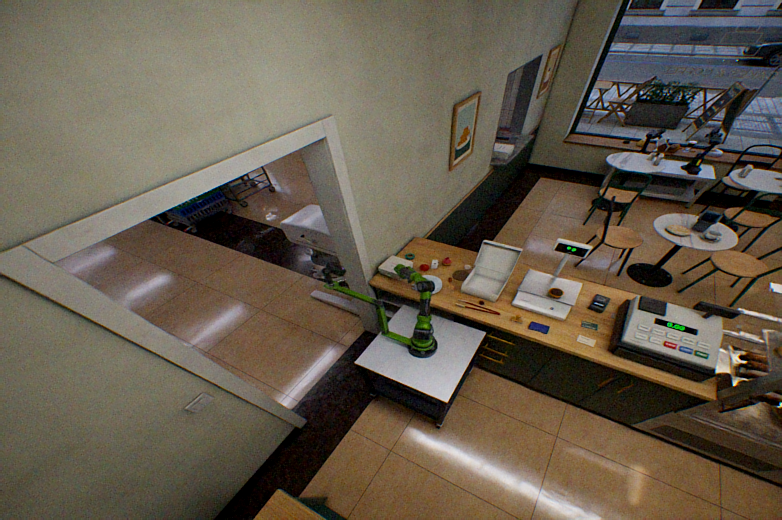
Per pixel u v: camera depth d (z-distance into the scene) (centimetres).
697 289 309.4
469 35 183.1
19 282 68.7
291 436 219.1
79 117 66.1
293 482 202.0
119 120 71.6
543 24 280.8
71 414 91.2
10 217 64.2
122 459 112.6
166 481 136.4
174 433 127.9
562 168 488.3
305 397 242.7
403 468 205.7
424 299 160.6
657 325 159.9
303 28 98.1
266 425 186.2
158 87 74.9
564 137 452.6
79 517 108.4
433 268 218.7
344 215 159.9
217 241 392.4
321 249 239.7
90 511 111.0
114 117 70.7
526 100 355.8
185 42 75.4
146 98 73.9
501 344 202.3
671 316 161.9
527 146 446.3
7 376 75.1
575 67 385.0
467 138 247.0
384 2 120.3
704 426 173.0
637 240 300.8
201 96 83.1
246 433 172.1
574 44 368.8
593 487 194.8
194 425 135.6
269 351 273.8
